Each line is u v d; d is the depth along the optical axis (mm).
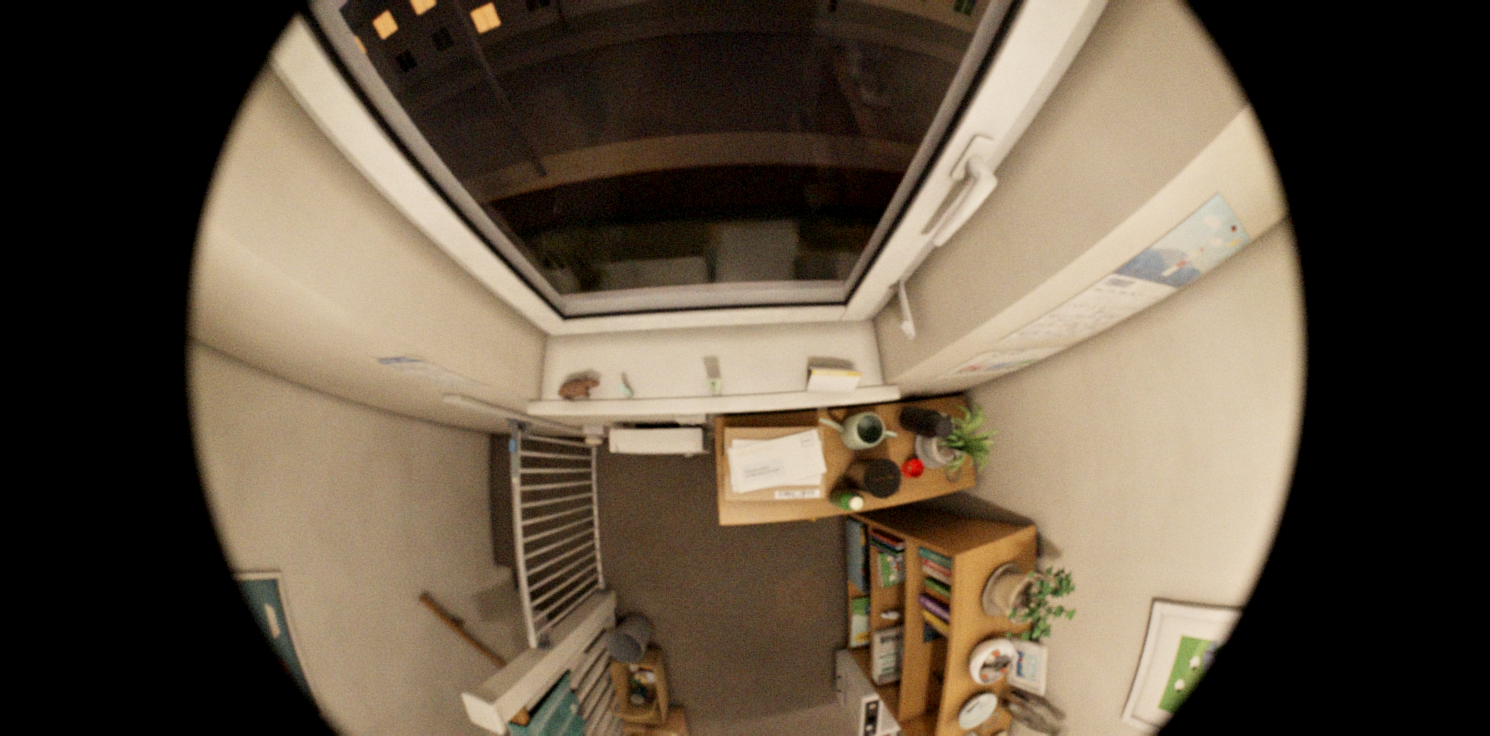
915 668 732
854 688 970
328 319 222
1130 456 375
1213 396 195
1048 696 344
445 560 1145
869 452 933
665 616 1374
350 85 105
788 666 1291
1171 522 238
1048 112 213
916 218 407
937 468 917
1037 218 276
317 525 471
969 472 911
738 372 751
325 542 482
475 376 505
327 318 220
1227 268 154
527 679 563
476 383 548
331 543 509
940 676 707
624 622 1259
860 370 759
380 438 924
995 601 520
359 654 380
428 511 1134
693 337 774
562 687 703
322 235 169
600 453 1628
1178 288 261
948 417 704
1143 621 210
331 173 160
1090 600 372
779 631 1363
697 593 1424
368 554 679
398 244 299
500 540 1600
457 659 906
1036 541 607
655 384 738
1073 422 549
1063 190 229
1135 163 134
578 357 752
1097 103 149
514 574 1697
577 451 1812
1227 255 141
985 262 382
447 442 1391
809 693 1228
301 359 327
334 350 314
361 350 331
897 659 985
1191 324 245
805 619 1386
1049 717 268
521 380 641
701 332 778
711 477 1613
